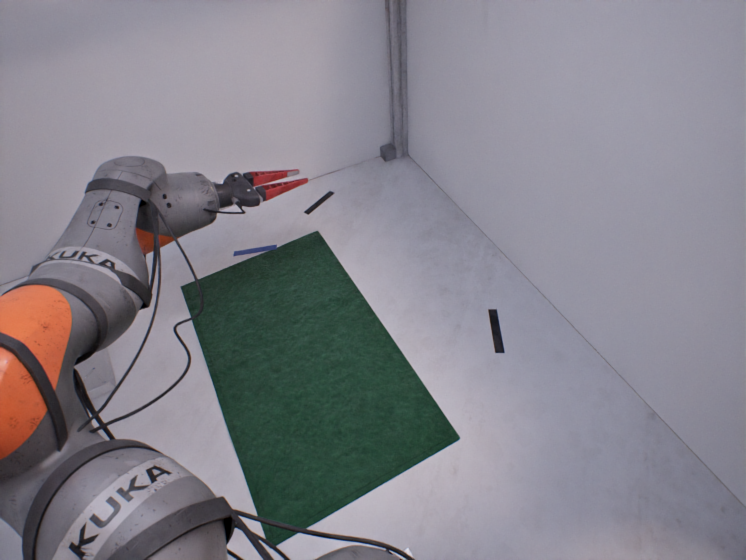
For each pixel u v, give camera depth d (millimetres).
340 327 1047
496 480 812
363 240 1232
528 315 1036
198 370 1004
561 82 785
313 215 1313
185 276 1192
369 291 1115
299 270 1171
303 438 883
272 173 929
